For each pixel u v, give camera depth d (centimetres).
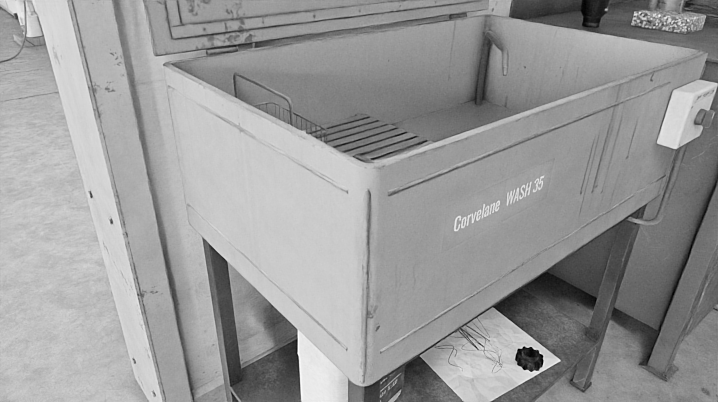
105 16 84.8
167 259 113.3
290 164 64.1
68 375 148.8
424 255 64.8
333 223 60.4
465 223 68.0
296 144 61.5
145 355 122.6
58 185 252.2
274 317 142.3
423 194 59.8
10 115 337.9
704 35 138.1
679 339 145.5
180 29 89.6
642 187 107.4
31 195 243.0
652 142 101.2
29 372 149.6
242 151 73.8
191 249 116.3
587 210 93.1
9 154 283.7
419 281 66.3
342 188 56.3
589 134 81.9
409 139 109.2
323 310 68.9
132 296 112.8
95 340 161.2
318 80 110.9
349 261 60.1
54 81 407.1
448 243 67.2
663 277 147.8
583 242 97.8
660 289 149.6
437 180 60.5
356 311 62.5
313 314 71.6
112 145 93.3
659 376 150.8
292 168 64.0
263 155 69.1
